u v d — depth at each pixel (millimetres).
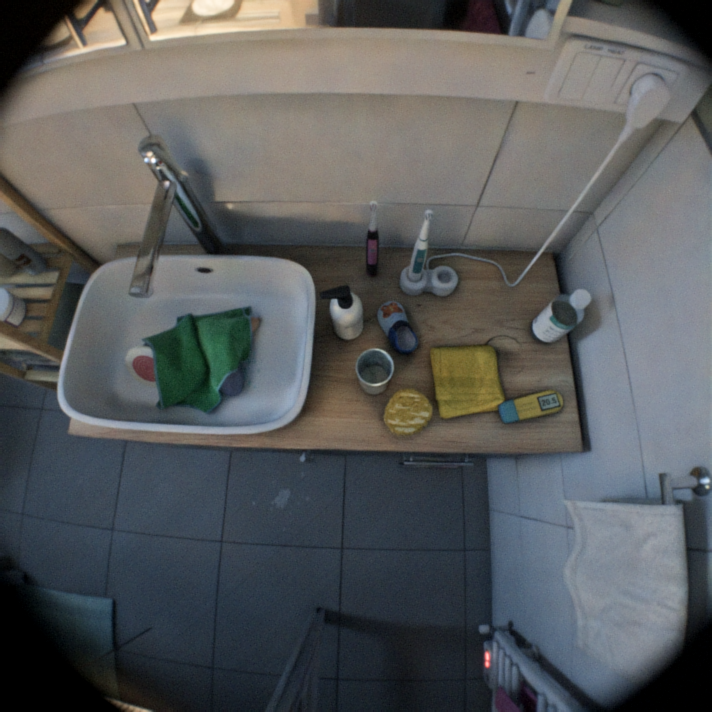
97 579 1315
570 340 880
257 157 673
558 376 815
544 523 966
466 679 1219
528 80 396
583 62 360
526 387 807
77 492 1425
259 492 1441
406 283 848
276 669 1228
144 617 1276
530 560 1031
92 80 390
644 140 592
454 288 867
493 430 776
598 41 339
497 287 888
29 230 864
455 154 658
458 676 1220
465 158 666
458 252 920
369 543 1381
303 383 680
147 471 1461
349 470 1470
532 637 962
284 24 319
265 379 797
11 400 1550
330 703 1190
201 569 1342
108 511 1404
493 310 868
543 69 382
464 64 385
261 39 336
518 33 319
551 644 852
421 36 332
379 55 379
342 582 1335
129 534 1378
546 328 779
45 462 1462
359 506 1426
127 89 407
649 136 583
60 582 1302
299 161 682
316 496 1437
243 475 1462
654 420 587
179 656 1232
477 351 796
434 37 333
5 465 1451
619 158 636
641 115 386
